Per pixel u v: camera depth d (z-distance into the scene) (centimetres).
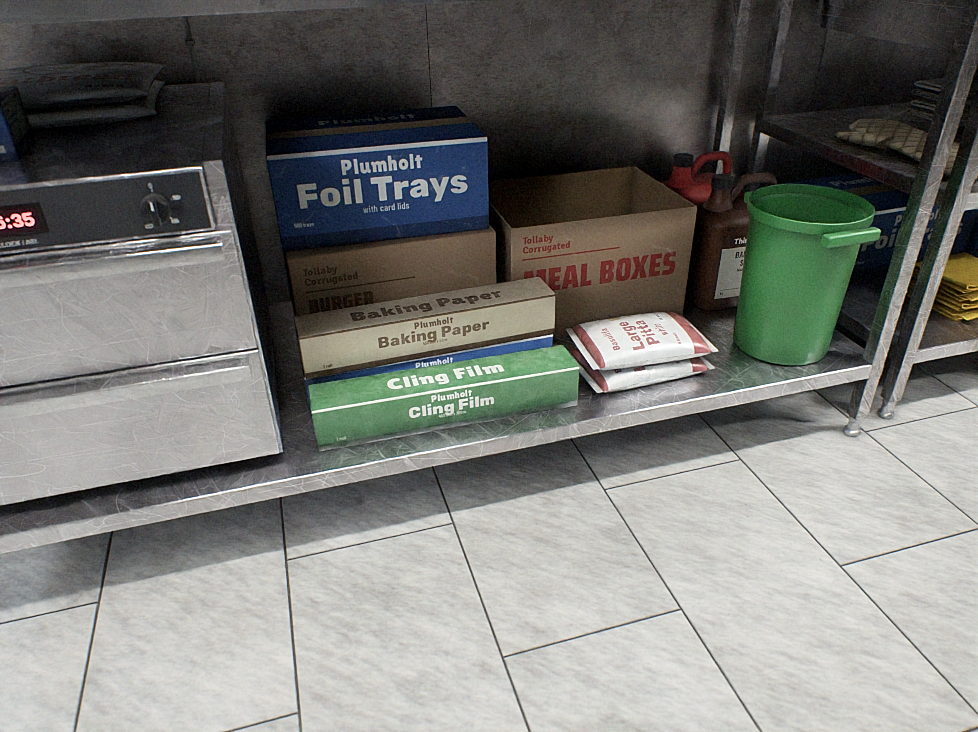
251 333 108.1
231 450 117.1
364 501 141.0
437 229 138.4
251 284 114.9
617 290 154.5
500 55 162.4
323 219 131.8
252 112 153.7
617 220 146.0
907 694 105.0
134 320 102.1
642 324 142.5
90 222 94.1
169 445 113.5
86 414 107.1
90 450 110.1
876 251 177.4
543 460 150.5
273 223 166.6
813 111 192.4
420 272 139.7
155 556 129.9
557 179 169.6
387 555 129.2
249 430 116.2
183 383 105.3
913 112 183.4
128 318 101.8
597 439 156.1
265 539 132.9
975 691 105.2
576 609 118.6
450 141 130.6
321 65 153.0
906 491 140.9
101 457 111.2
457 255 140.3
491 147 172.3
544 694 105.9
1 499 110.0
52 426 106.5
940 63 196.2
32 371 101.6
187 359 107.9
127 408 108.4
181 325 104.4
